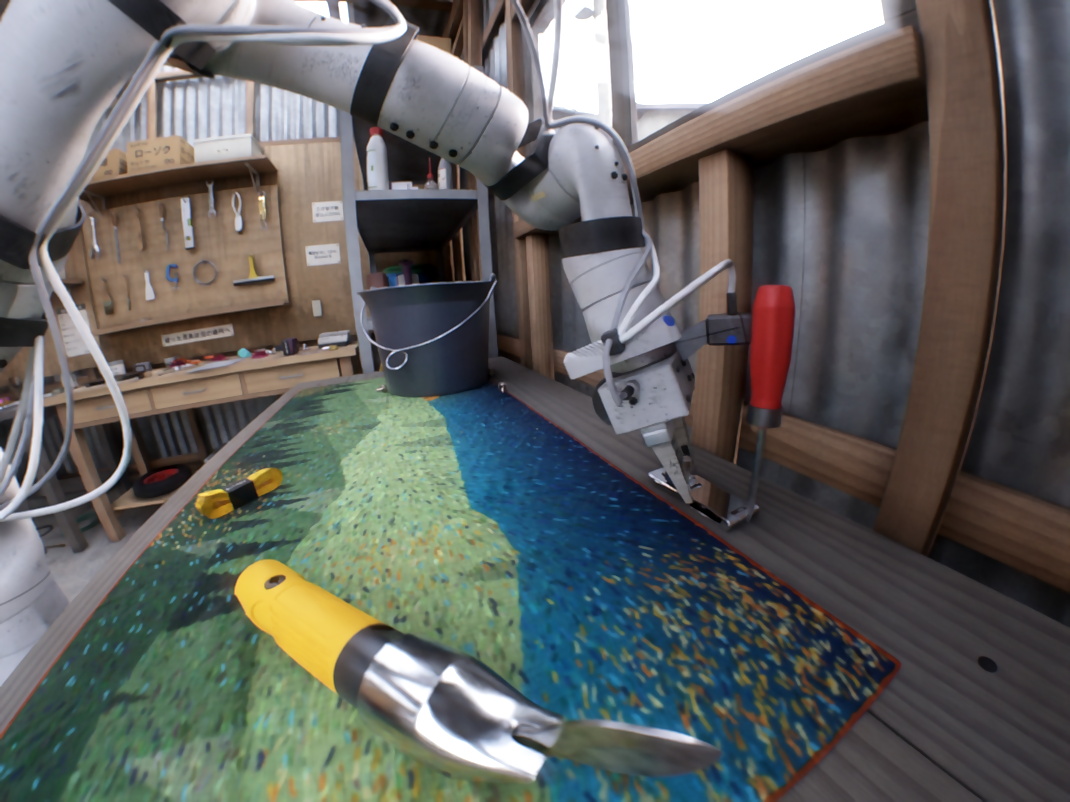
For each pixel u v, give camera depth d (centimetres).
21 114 7.4
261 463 43.2
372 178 99.0
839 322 33.5
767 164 37.6
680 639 18.7
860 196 28.5
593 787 11.6
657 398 27.2
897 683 13.5
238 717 12.9
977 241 16.9
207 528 28.4
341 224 192.1
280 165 167.9
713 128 33.3
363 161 158.3
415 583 23.8
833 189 31.3
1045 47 11.6
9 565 14.9
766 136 30.2
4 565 14.6
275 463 43.3
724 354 40.7
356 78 18.3
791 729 12.7
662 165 41.6
